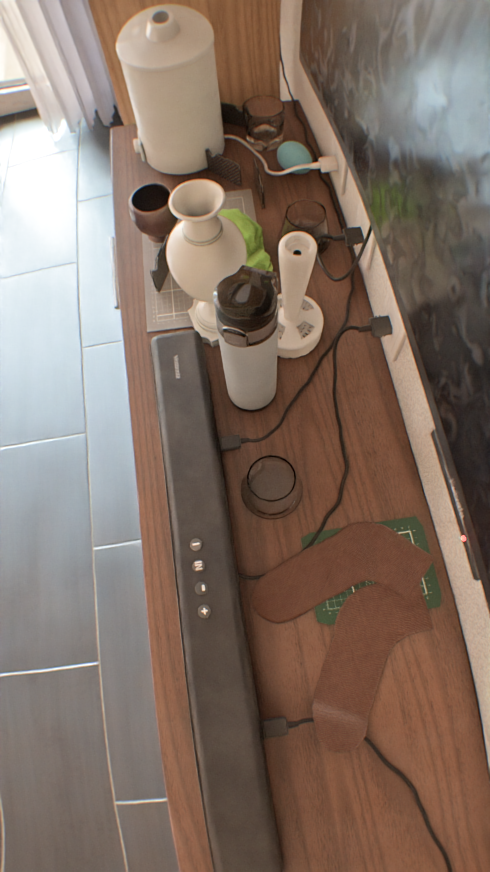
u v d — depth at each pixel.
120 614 1.231
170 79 0.762
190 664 0.636
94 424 1.402
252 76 1.043
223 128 1.024
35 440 1.398
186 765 0.650
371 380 0.809
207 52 0.751
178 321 0.867
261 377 0.694
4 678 1.200
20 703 1.178
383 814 0.611
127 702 1.166
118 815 1.083
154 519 0.760
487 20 0.273
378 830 0.604
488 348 0.353
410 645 0.679
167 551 0.743
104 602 1.243
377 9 0.403
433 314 0.438
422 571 0.702
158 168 0.976
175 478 0.715
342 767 0.636
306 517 0.745
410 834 0.598
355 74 0.475
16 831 1.076
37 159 1.785
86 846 1.060
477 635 0.635
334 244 0.900
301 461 0.773
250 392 0.729
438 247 0.401
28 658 1.212
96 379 1.447
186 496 0.705
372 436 0.778
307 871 0.593
